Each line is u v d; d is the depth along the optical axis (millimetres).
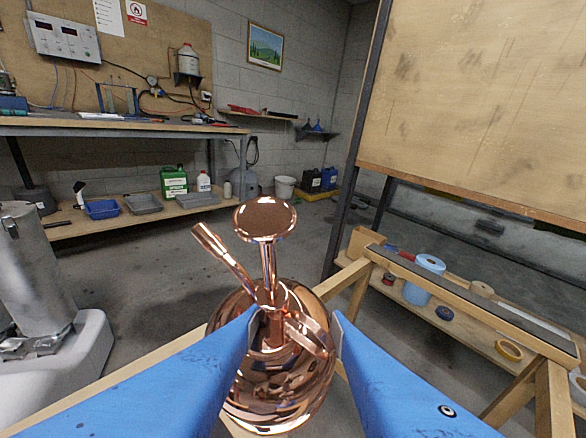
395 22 868
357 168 1170
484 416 782
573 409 771
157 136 1428
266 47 2295
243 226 81
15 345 805
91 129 1200
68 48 1344
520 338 646
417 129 904
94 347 866
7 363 739
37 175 1537
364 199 3291
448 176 867
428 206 2799
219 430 386
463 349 1271
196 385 64
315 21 2571
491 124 745
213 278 1524
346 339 107
